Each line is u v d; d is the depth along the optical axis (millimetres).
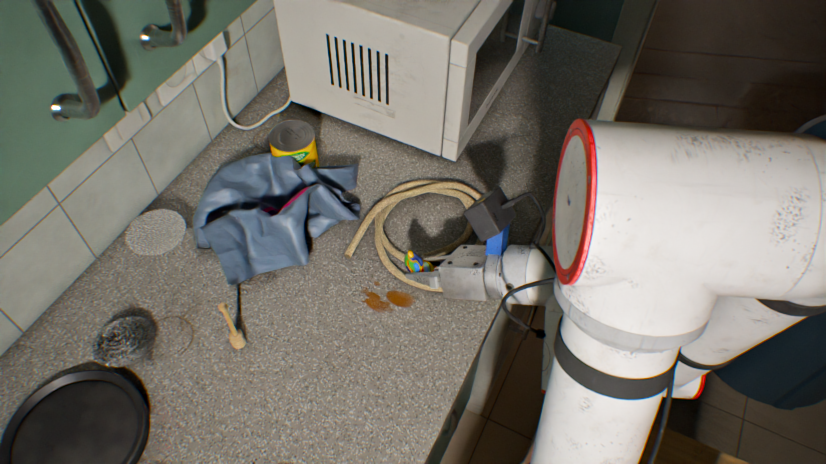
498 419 1807
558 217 476
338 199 1038
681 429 1804
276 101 1248
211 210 1050
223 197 1056
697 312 425
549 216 1267
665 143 398
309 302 977
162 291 982
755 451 1772
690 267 398
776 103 2656
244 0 595
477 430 1786
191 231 1052
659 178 386
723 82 2729
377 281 1003
